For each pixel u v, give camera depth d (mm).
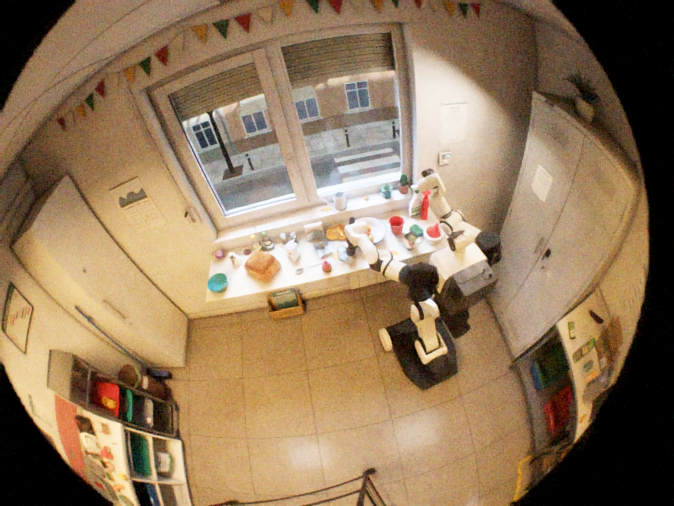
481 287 979
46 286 1243
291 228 1999
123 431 1118
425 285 1089
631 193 374
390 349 2062
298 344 2358
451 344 1883
